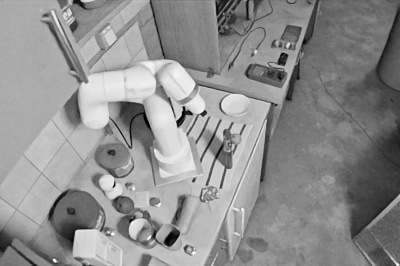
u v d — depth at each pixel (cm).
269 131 149.2
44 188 91.9
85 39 68.5
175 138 91.7
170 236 88.2
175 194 98.9
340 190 183.4
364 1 327.5
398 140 200.4
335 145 205.0
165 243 86.1
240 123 114.4
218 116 118.0
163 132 86.2
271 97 125.4
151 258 86.0
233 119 116.2
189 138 111.5
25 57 44.0
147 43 128.7
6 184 76.2
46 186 92.6
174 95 77.0
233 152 106.6
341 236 164.7
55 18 42.9
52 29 47.6
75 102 96.3
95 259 68.4
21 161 80.1
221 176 101.1
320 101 232.2
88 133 107.2
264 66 133.1
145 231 91.1
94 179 105.8
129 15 110.3
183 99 77.9
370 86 236.9
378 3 323.4
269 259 162.7
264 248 167.2
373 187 181.0
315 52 271.0
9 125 44.6
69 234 84.8
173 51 137.4
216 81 135.1
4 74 41.1
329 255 158.9
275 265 160.1
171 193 99.3
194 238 88.8
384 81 237.3
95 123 74.2
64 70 53.4
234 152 106.5
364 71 249.0
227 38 151.8
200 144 110.4
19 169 79.9
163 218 93.9
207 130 114.1
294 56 140.8
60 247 89.7
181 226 86.9
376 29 288.4
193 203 90.2
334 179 188.8
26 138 48.9
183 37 127.6
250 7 155.7
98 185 104.1
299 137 213.0
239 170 101.9
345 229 167.0
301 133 215.0
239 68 139.0
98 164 109.9
